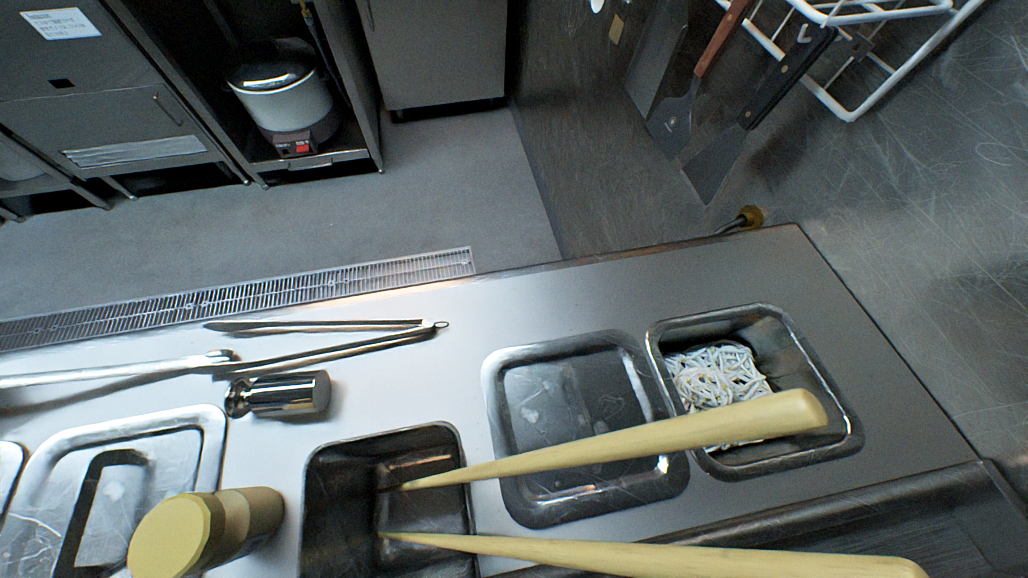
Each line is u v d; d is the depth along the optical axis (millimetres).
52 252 1470
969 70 288
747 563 79
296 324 377
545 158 1439
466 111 1907
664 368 358
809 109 413
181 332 383
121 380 358
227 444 328
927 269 334
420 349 372
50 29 1004
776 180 469
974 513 320
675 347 435
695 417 92
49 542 292
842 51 372
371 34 1431
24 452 325
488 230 1514
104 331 1310
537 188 1630
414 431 216
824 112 398
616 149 867
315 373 325
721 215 572
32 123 1208
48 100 1156
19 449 323
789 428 76
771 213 484
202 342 377
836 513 293
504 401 344
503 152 1749
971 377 317
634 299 399
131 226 1535
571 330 382
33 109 1171
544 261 1435
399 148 1767
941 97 306
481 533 294
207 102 1338
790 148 443
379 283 1406
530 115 1548
